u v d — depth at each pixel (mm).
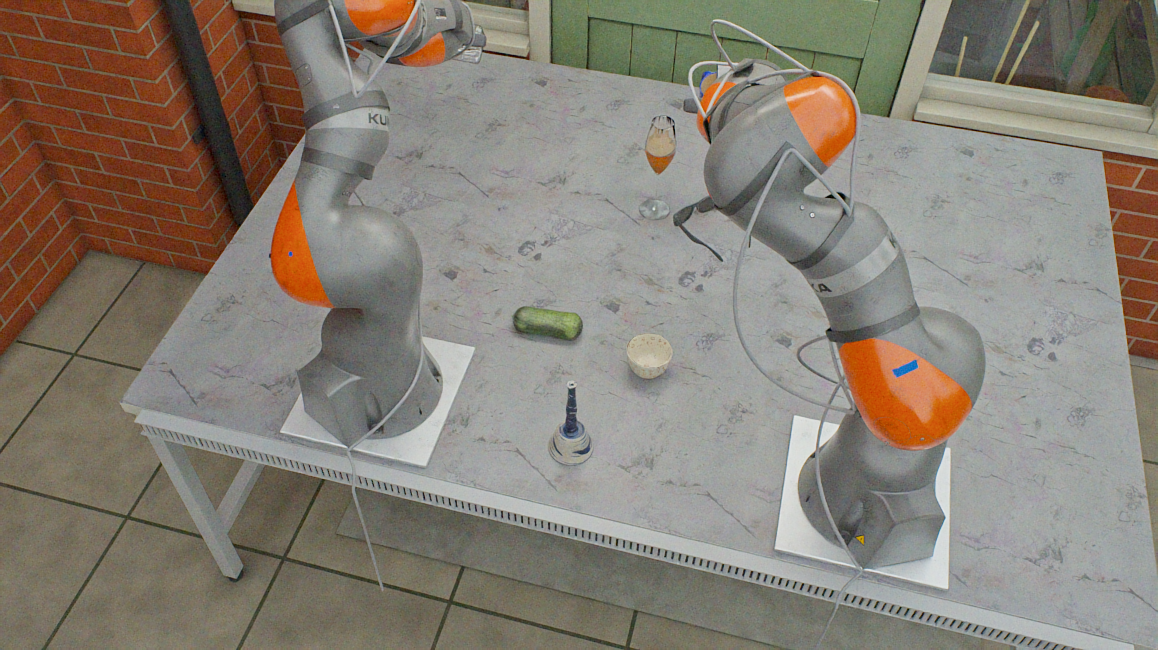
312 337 2031
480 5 2777
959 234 2232
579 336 2034
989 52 3621
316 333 2038
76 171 2973
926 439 1421
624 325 2054
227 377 1963
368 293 1608
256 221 2254
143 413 1909
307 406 1856
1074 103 2492
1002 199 2308
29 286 3021
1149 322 2872
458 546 2562
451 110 2521
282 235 1598
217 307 2083
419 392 1849
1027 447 1860
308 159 1591
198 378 1961
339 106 1571
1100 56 3346
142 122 2735
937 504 1597
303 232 1581
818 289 1424
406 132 2463
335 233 1578
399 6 1585
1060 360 1996
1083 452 1853
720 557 1714
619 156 2405
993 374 1972
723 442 1865
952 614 1648
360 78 1595
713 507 1775
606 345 2019
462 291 2115
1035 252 2195
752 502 1782
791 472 1808
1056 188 2333
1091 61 3271
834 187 2334
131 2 2447
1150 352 2954
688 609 2451
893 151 2420
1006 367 1984
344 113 1573
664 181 2346
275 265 1610
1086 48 3243
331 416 1790
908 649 2386
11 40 2634
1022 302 2098
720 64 1719
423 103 2540
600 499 1785
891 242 1388
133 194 2982
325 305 1633
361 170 1605
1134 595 1667
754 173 1327
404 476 1819
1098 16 3166
